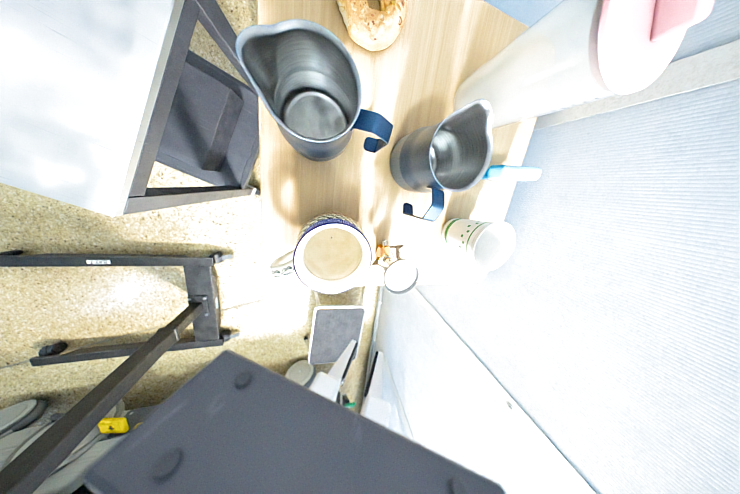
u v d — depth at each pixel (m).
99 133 0.251
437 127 0.172
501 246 0.285
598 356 0.266
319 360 0.996
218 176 0.657
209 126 0.538
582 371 0.281
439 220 0.331
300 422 0.070
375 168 0.274
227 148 0.639
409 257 0.335
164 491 0.051
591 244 0.278
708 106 0.197
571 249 0.300
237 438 0.063
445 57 0.257
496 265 0.276
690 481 0.198
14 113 0.227
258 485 0.055
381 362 0.121
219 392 0.072
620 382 0.246
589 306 0.278
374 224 0.299
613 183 0.259
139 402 1.021
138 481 0.051
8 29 0.209
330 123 0.241
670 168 0.217
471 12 0.250
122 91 0.246
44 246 0.742
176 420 0.063
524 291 0.366
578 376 0.285
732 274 0.182
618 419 0.246
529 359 0.352
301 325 1.162
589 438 0.271
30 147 0.238
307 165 0.248
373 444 0.069
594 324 0.272
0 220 0.690
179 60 0.276
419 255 0.340
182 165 0.622
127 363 0.578
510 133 0.320
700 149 0.200
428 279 0.362
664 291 0.218
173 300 0.925
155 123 0.282
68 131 0.243
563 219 0.312
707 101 0.198
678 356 0.208
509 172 0.262
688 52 0.209
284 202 0.253
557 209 0.320
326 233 0.276
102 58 0.233
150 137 0.284
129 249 0.819
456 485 0.063
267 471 0.058
